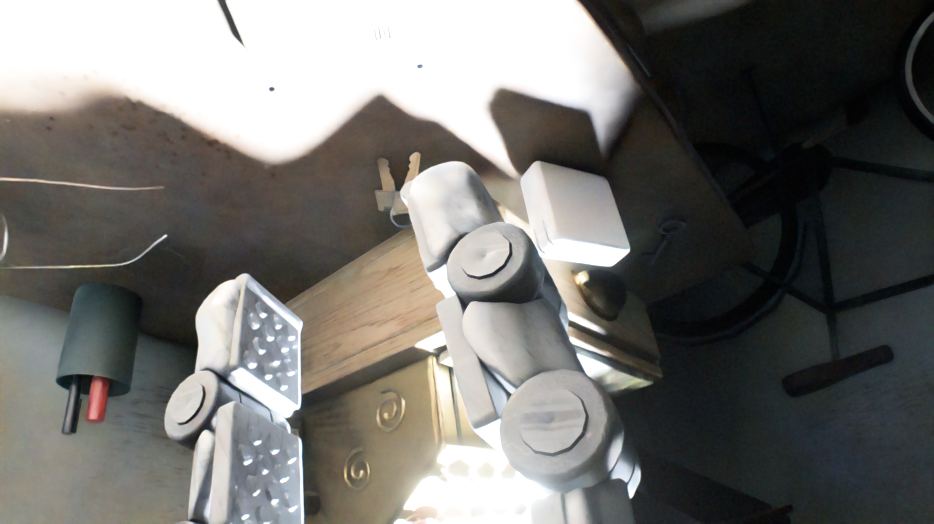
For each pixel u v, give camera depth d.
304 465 0.505
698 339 1.865
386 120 0.388
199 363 0.089
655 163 0.470
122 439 0.573
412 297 0.467
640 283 0.679
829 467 1.449
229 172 0.410
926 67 1.605
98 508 0.520
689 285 0.708
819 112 1.796
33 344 0.538
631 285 0.680
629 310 0.621
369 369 0.484
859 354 1.245
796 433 1.545
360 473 0.469
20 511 0.466
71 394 0.478
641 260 0.610
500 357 0.064
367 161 0.423
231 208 0.449
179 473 0.608
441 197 0.086
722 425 1.707
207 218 0.455
